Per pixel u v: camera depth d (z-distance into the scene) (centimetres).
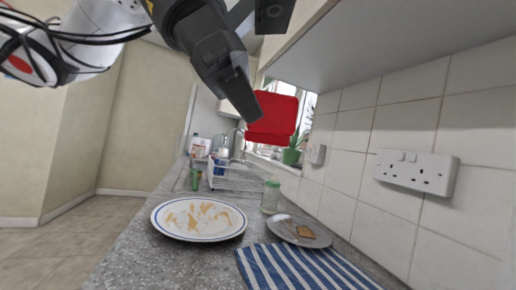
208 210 53.4
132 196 250.2
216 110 219.6
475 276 29.3
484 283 28.3
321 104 76.2
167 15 17.0
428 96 40.3
